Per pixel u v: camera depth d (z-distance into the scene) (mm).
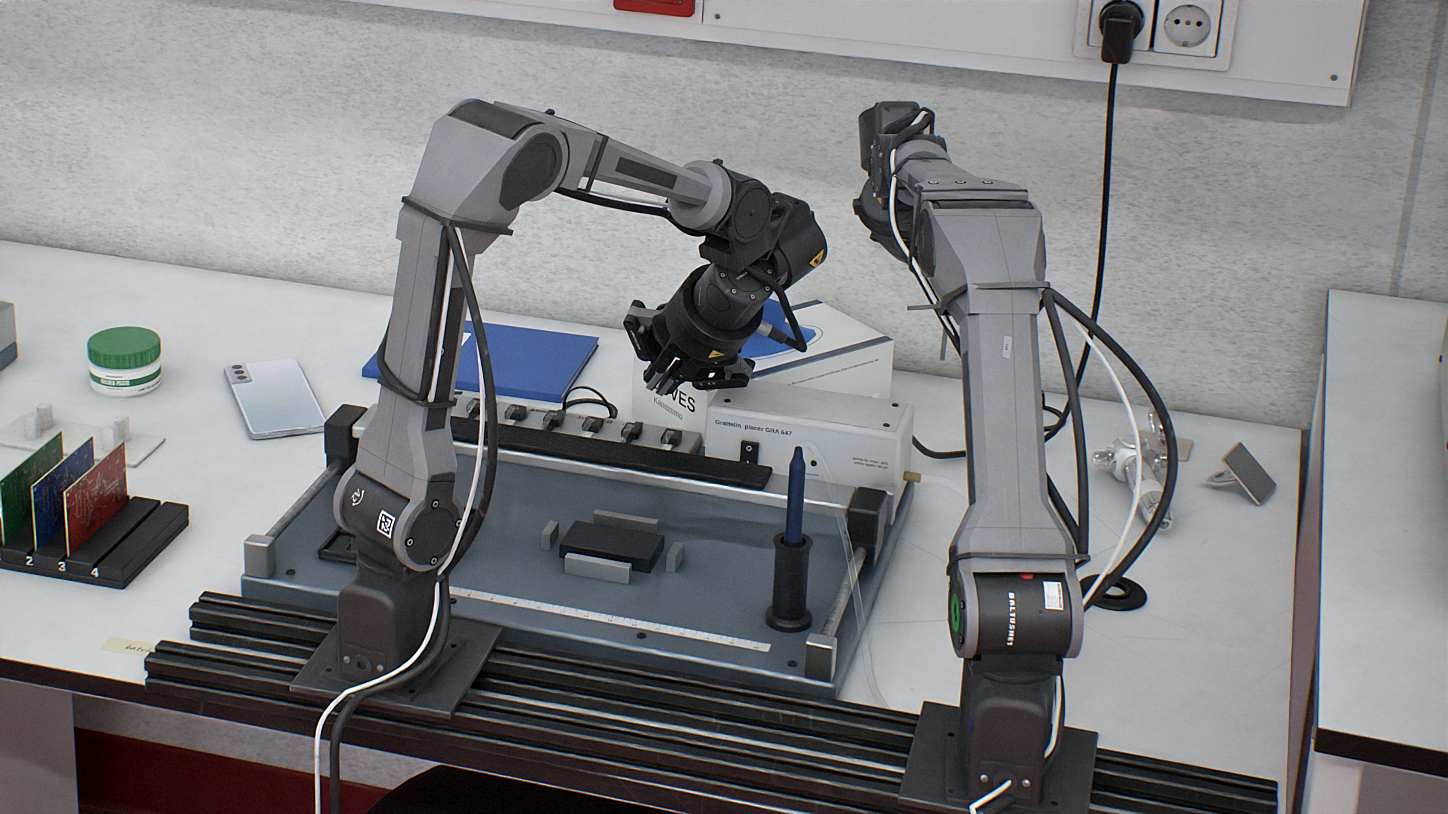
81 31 2506
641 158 1756
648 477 1927
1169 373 2272
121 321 2420
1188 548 2017
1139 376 1636
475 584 1871
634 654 1789
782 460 2014
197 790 2830
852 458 1992
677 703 1728
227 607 1825
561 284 2439
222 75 2473
